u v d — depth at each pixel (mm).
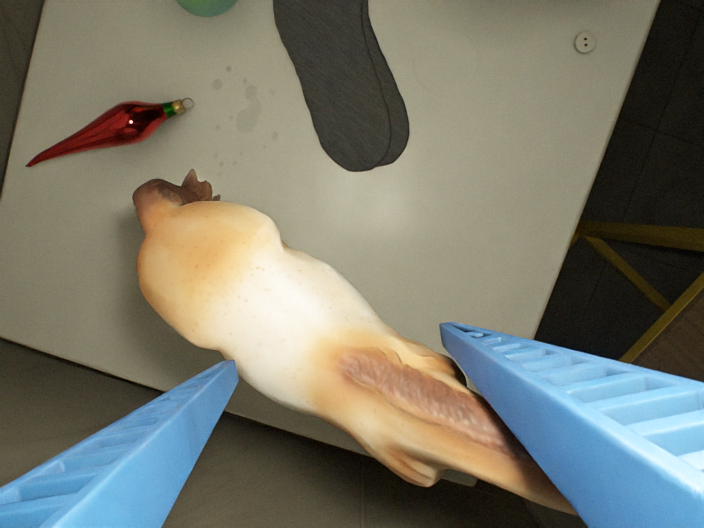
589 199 1233
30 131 407
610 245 1249
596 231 1005
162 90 399
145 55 395
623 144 1212
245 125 401
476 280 415
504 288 415
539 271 412
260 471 449
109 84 399
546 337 1287
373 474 506
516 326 419
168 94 399
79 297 426
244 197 410
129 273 422
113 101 401
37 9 473
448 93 394
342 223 411
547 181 401
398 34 388
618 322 1276
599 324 1278
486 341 107
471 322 420
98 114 403
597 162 399
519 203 404
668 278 1256
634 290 1263
